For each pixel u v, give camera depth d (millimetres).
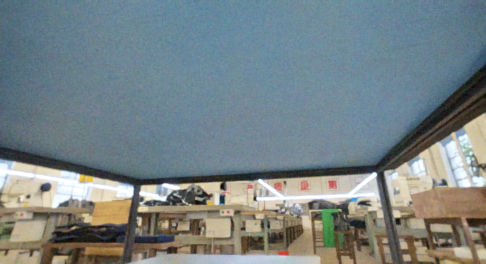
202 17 305
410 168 13417
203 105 531
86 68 401
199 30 325
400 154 810
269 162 1037
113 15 300
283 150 868
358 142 793
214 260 531
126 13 297
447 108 529
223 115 582
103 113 563
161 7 290
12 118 585
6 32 327
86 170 1081
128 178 1315
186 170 1173
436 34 338
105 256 2573
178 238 2588
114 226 2013
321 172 1176
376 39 345
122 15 300
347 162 1059
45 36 333
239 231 2519
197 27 320
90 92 474
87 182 2685
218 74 422
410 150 771
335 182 18227
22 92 472
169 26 318
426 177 3097
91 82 440
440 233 3039
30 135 696
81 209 2584
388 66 405
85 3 284
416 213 1759
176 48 358
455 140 3170
